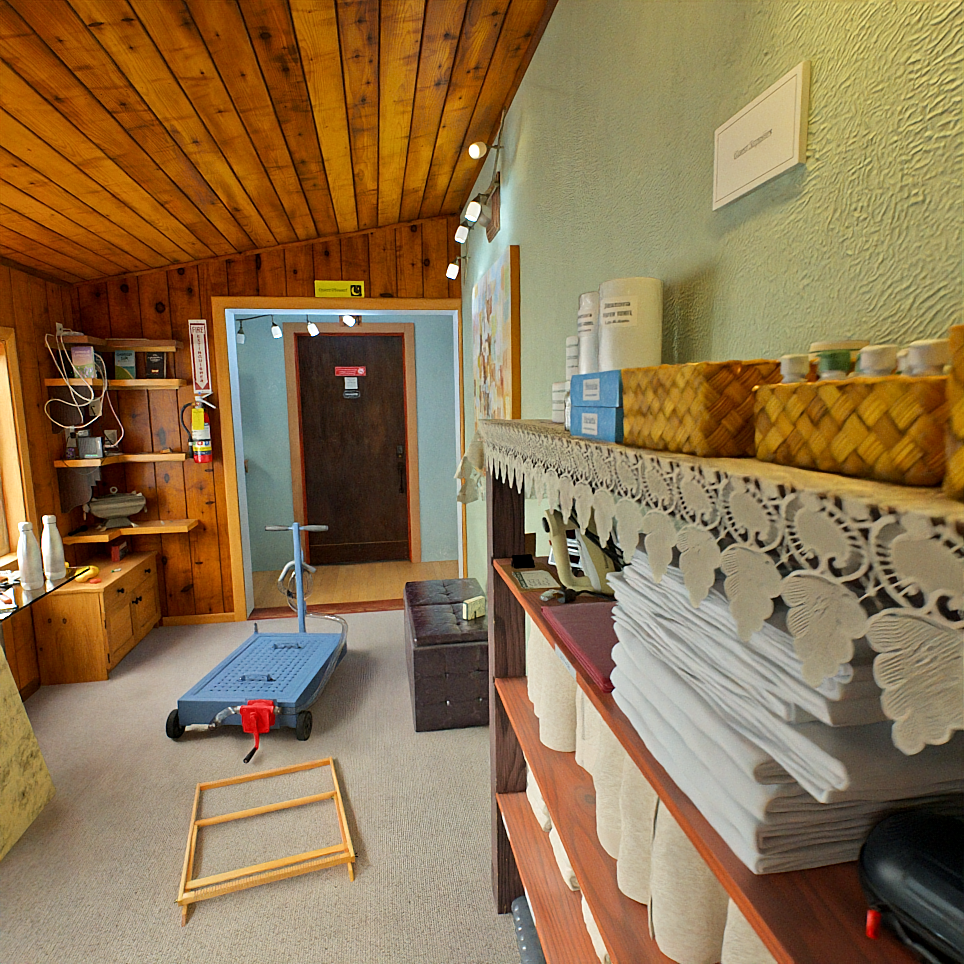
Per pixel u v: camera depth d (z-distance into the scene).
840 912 0.517
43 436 3.474
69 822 2.243
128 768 2.570
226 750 2.691
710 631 0.607
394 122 2.576
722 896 0.821
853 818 0.567
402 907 1.843
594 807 1.174
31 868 2.023
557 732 1.357
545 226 2.159
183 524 3.959
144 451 4.039
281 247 3.996
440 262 4.182
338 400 5.539
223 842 2.128
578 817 1.147
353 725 2.881
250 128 2.355
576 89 1.790
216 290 3.979
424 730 2.793
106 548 4.081
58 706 3.109
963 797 0.572
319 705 3.075
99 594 3.324
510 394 2.640
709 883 0.815
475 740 2.738
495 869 1.816
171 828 2.202
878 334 0.755
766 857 0.554
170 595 4.189
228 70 1.947
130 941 1.742
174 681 3.367
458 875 1.964
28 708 3.093
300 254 4.032
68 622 3.315
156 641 3.938
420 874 1.970
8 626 3.081
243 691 2.846
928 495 0.400
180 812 2.288
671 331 1.278
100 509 3.743
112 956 1.695
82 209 2.760
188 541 4.160
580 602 1.308
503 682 1.697
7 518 3.249
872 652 0.437
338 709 3.033
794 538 0.450
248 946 1.720
